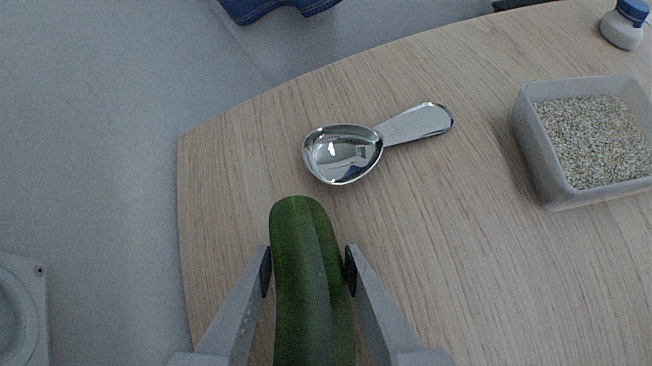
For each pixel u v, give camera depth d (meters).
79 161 0.166
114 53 0.229
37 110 0.134
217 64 0.508
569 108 0.137
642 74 0.137
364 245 0.180
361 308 0.120
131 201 0.208
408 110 0.197
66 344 0.107
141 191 0.224
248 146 0.245
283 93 0.256
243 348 0.089
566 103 0.140
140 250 0.199
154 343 0.170
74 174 0.159
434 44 0.222
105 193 0.183
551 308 0.124
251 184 0.228
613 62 0.153
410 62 0.222
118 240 0.181
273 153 0.232
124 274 0.174
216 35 0.559
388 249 0.174
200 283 0.210
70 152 0.159
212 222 0.228
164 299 0.201
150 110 0.271
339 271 0.151
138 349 0.154
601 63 0.157
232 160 0.246
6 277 0.070
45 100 0.142
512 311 0.133
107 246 0.169
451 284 0.153
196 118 0.365
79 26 0.181
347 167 0.203
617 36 0.145
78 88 0.176
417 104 0.197
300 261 0.146
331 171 0.203
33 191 0.122
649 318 0.090
